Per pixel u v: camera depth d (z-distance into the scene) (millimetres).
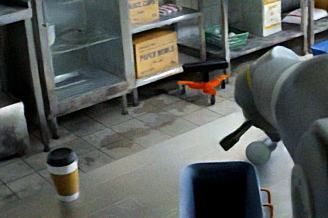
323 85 374
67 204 1161
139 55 3745
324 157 272
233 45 4198
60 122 3548
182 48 4525
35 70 3000
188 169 1025
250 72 677
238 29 4322
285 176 1250
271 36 4451
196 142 1425
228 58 4026
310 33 4581
